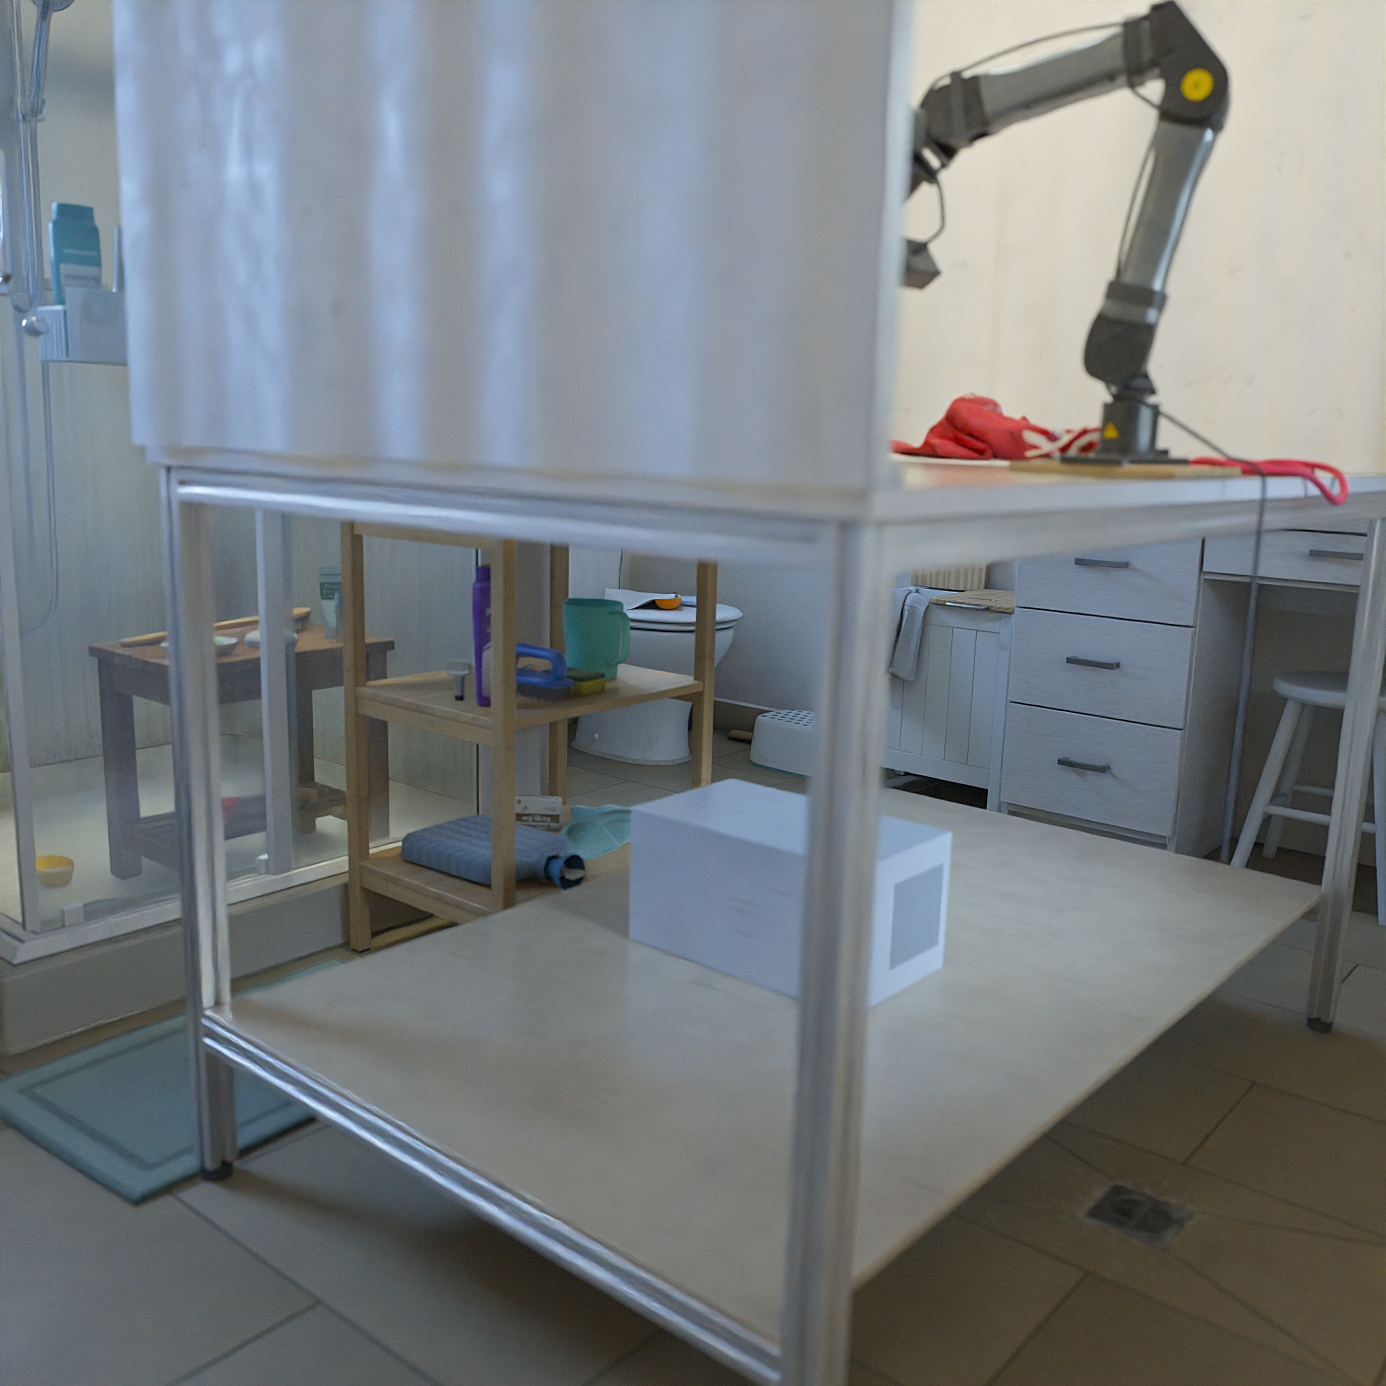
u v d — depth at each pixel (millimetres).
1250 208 2102
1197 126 1319
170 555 1492
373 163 1152
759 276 892
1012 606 3133
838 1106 978
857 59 828
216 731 1542
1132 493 1194
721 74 889
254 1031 1533
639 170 958
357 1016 1580
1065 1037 1582
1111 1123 1844
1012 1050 1545
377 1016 1582
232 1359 1328
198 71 1304
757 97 874
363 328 1189
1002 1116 1394
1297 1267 1530
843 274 855
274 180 1228
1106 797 2942
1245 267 2118
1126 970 1788
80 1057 1922
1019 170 2344
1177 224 1345
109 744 2474
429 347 1124
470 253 1087
